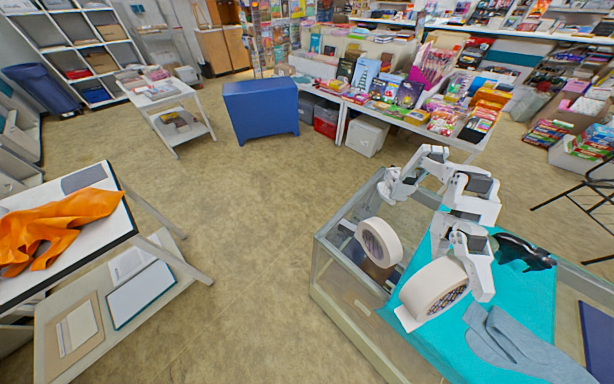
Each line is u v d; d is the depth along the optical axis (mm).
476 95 1759
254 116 2198
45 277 562
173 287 1095
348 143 2392
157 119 2583
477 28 2710
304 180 2012
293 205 1784
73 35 2873
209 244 1523
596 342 355
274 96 2094
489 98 1707
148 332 1137
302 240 1538
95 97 3168
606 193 1846
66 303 1045
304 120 2837
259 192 1901
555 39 2312
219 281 1330
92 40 2846
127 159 2291
